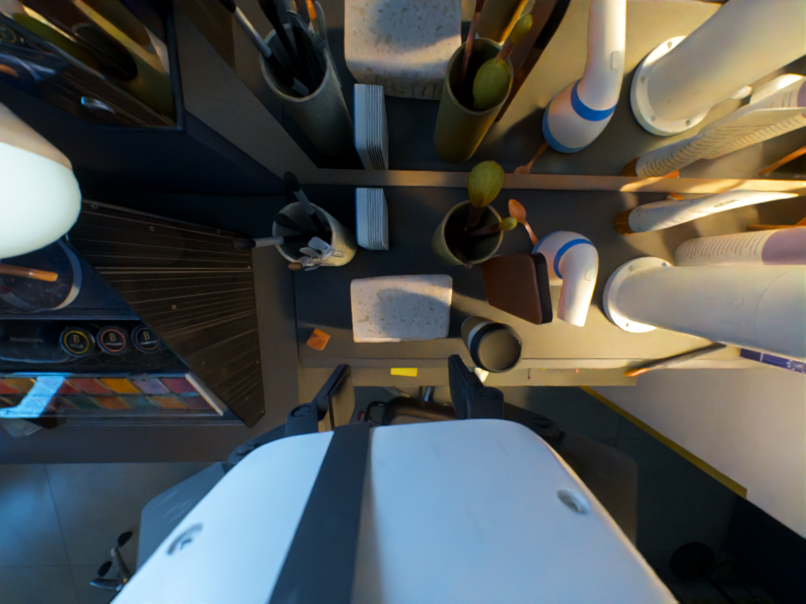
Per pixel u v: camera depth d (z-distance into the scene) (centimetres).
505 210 34.9
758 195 22.4
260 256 34.8
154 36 9.6
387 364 38.2
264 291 35.6
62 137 19.2
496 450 6.1
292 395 38.2
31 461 38.6
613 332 38.2
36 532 141.9
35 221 6.5
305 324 36.6
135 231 19.8
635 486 6.4
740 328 23.1
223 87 16.1
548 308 21.8
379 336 31.9
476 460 5.8
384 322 31.6
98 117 9.9
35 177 6.3
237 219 34.0
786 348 20.8
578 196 34.9
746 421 46.4
